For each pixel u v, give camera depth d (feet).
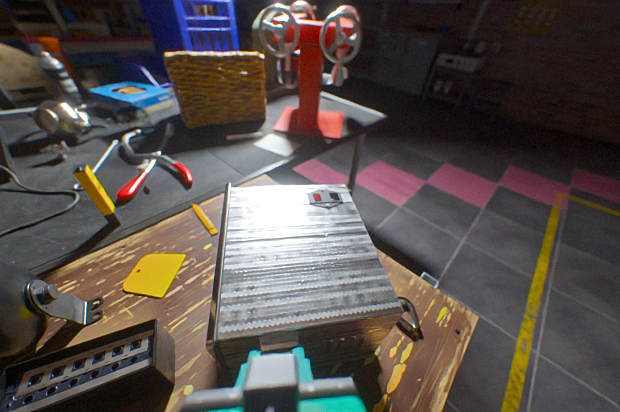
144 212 2.054
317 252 1.153
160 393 1.144
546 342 4.024
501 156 8.958
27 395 0.931
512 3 10.496
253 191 1.446
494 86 11.991
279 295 0.971
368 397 1.183
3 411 0.894
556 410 3.362
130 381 0.987
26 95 3.511
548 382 3.600
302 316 0.916
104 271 1.589
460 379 3.531
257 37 3.867
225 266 1.045
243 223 1.245
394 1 12.533
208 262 1.694
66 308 1.290
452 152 8.943
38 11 5.956
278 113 3.878
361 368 1.272
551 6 9.818
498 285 4.773
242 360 0.985
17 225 1.863
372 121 3.906
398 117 11.212
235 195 1.403
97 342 1.067
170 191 2.280
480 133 10.455
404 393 1.205
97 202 1.756
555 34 10.090
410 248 5.337
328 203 1.426
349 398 0.501
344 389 0.532
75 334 1.309
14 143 2.681
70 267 1.596
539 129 11.202
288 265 1.082
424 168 7.945
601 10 9.167
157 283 1.541
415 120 11.081
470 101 11.618
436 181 7.415
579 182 7.901
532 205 6.819
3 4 6.363
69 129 2.673
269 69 4.192
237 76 3.122
